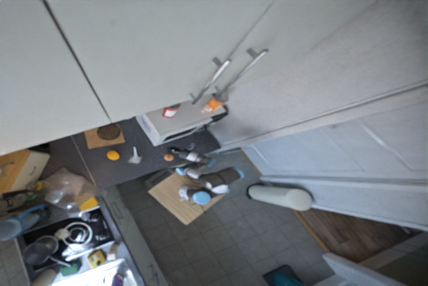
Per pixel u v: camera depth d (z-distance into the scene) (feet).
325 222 5.417
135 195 5.592
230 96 2.268
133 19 0.521
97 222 2.629
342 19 0.960
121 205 4.386
